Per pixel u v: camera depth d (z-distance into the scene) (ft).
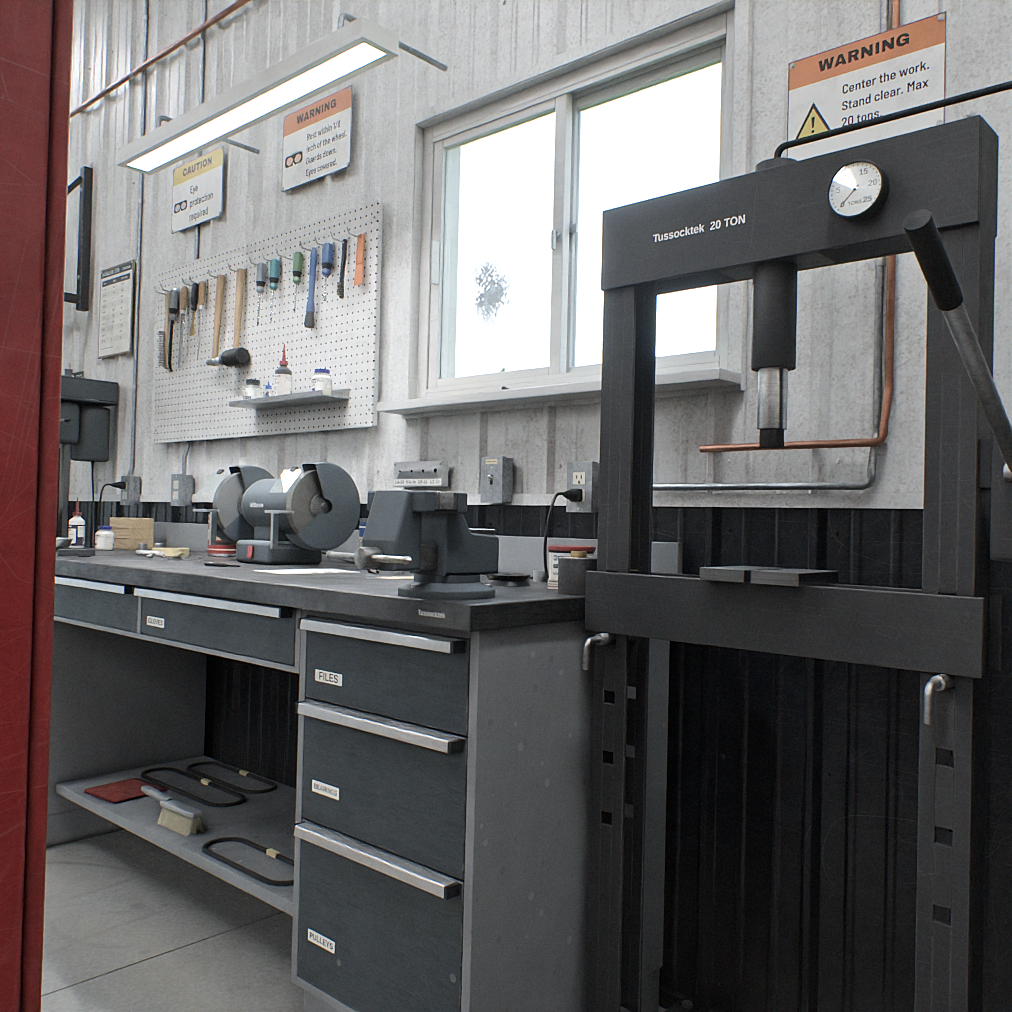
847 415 5.826
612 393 5.593
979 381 3.580
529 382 7.667
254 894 6.934
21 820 1.194
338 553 5.189
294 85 7.663
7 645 1.179
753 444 6.119
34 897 1.207
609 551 5.575
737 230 5.025
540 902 5.452
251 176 10.470
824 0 5.941
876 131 5.685
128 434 12.360
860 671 5.725
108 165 12.999
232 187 10.786
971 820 4.202
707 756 6.352
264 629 6.426
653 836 6.343
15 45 1.181
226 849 7.623
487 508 7.895
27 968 1.203
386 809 5.514
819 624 4.640
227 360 10.156
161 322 11.574
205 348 10.842
